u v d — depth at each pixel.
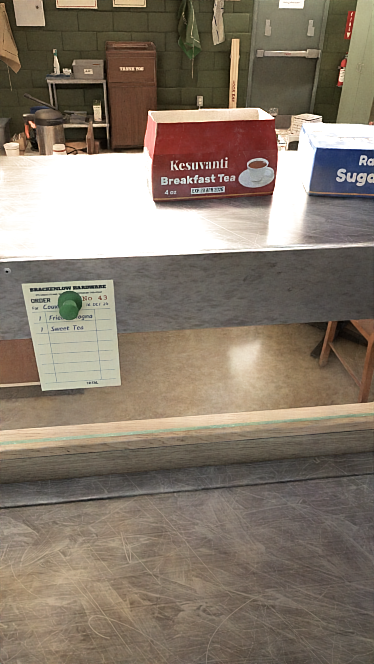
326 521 0.890
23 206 0.530
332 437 0.989
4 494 0.925
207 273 0.466
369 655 0.715
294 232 0.488
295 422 0.969
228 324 0.502
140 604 0.768
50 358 0.498
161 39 6.114
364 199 0.564
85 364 0.507
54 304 0.464
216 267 0.464
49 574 0.803
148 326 0.491
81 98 6.372
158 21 6.006
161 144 0.511
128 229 0.487
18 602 0.767
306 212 0.530
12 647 0.716
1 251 0.444
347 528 0.880
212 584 0.795
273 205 0.544
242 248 0.461
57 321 0.474
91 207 0.531
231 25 6.122
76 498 0.921
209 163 0.530
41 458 0.922
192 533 0.867
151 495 0.929
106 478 0.958
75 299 0.456
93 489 0.937
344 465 0.993
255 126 0.523
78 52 6.084
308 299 0.497
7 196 0.553
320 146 0.542
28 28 5.885
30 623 0.742
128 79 5.827
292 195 0.570
